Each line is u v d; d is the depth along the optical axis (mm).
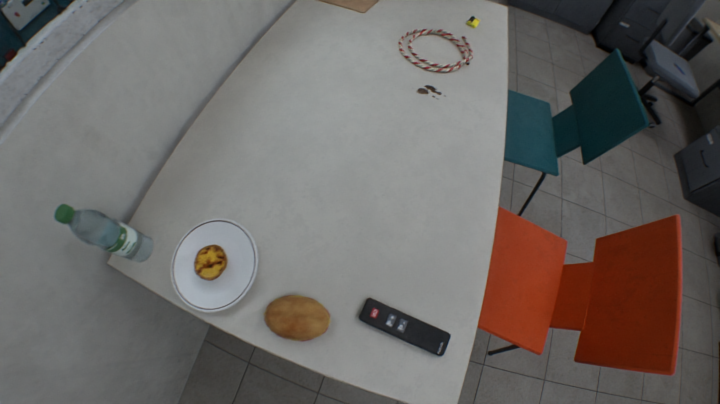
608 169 1493
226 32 700
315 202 584
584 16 1985
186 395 1019
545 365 1065
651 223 558
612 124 742
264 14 827
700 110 1764
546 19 2191
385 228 561
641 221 1345
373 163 622
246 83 731
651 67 1325
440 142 647
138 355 720
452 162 625
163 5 480
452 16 881
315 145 642
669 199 1409
